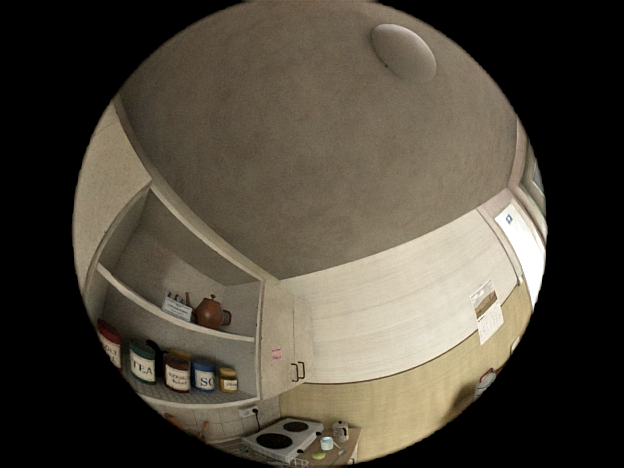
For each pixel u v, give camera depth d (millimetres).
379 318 698
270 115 349
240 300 557
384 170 517
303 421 259
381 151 454
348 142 436
